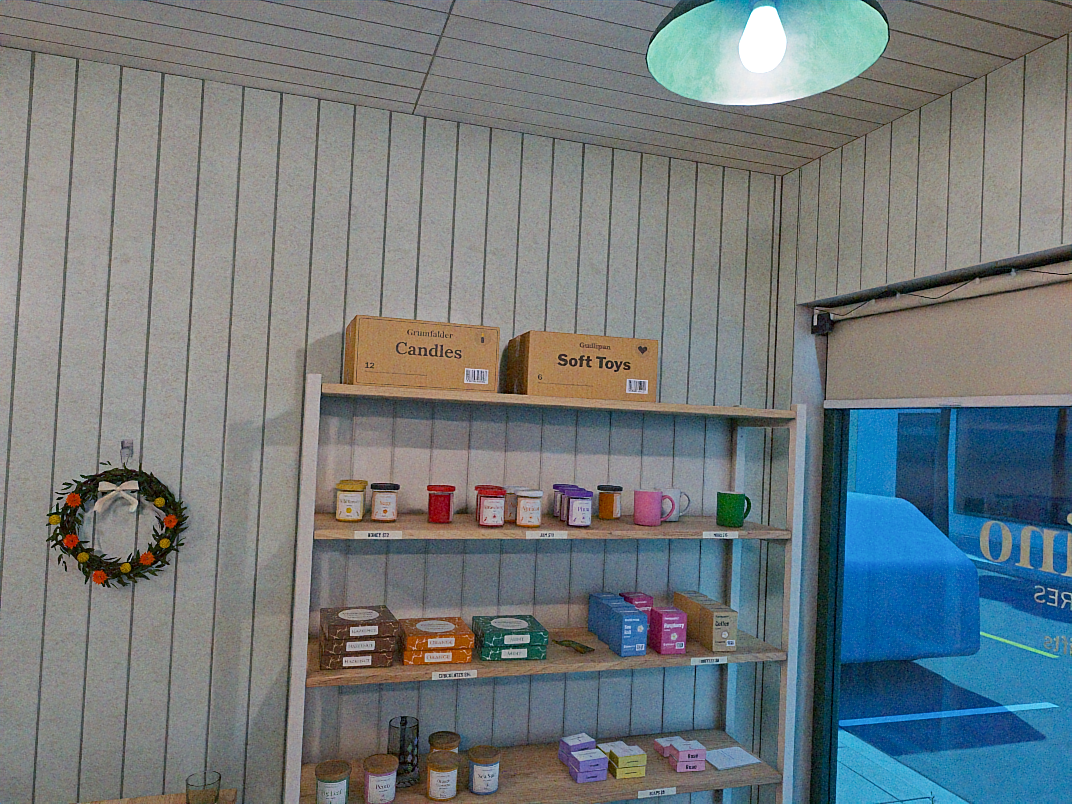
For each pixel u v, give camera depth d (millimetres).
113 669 1893
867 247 2093
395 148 2115
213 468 1966
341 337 2067
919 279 1932
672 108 2016
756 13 951
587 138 2252
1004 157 1691
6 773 1822
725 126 2119
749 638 2212
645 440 2321
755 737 2446
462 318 2168
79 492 1824
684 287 2383
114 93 1904
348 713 2049
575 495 1947
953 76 1769
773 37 935
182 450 1946
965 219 1783
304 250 2039
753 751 2445
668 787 1976
